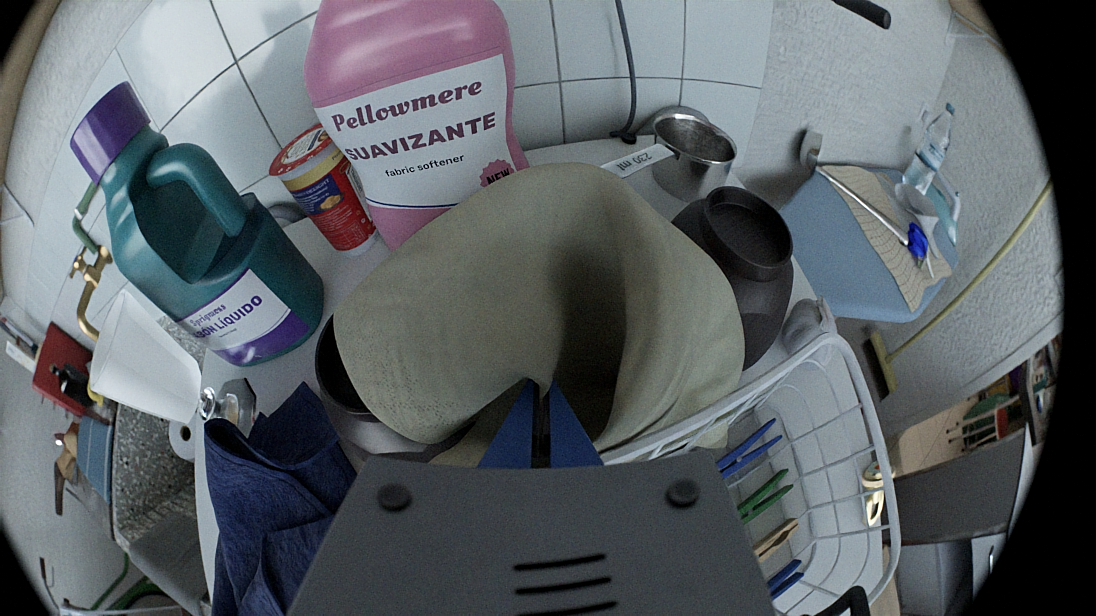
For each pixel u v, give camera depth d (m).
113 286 0.299
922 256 0.207
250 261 0.167
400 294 0.121
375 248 0.282
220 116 0.213
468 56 0.121
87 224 0.177
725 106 0.316
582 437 0.094
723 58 0.256
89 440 0.241
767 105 0.310
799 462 0.130
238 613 0.084
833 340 0.105
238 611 0.086
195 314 0.160
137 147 0.079
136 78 0.106
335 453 0.183
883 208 0.301
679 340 0.099
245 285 0.170
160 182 0.105
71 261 0.187
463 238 0.121
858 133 0.318
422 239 0.126
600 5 0.216
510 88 0.149
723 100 0.309
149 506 0.276
